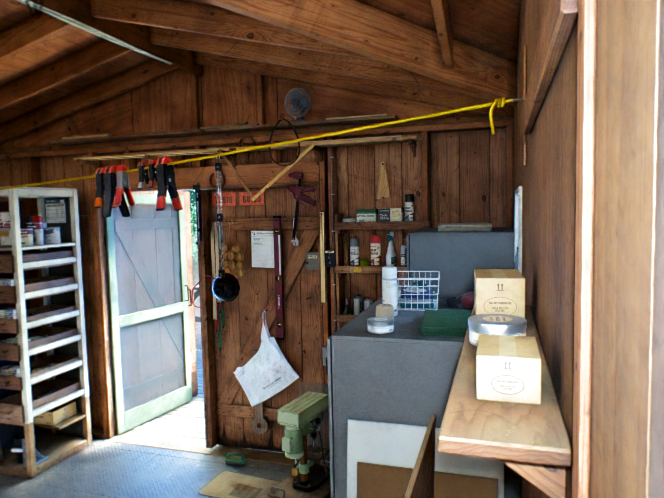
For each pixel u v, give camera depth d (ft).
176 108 13.254
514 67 8.266
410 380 6.370
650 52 0.899
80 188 14.317
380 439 6.475
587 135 1.425
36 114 14.043
